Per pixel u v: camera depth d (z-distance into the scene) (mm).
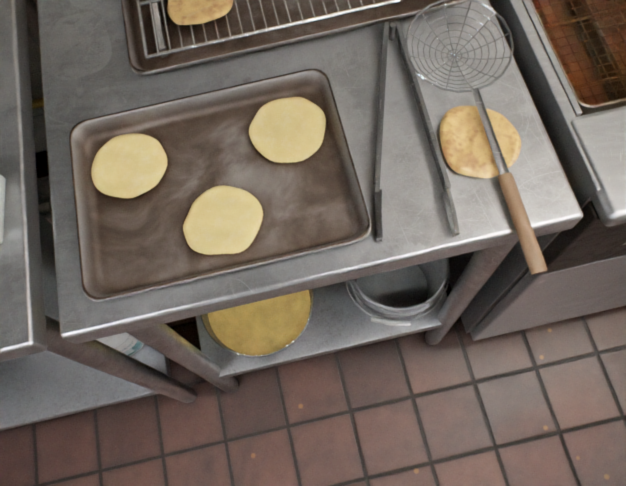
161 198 709
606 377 1464
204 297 662
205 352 1298
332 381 1503
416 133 719
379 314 1212
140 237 692
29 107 804
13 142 753
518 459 1409
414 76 723
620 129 692
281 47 779
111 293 663
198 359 1091
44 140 1585
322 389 1497
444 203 682
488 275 945
